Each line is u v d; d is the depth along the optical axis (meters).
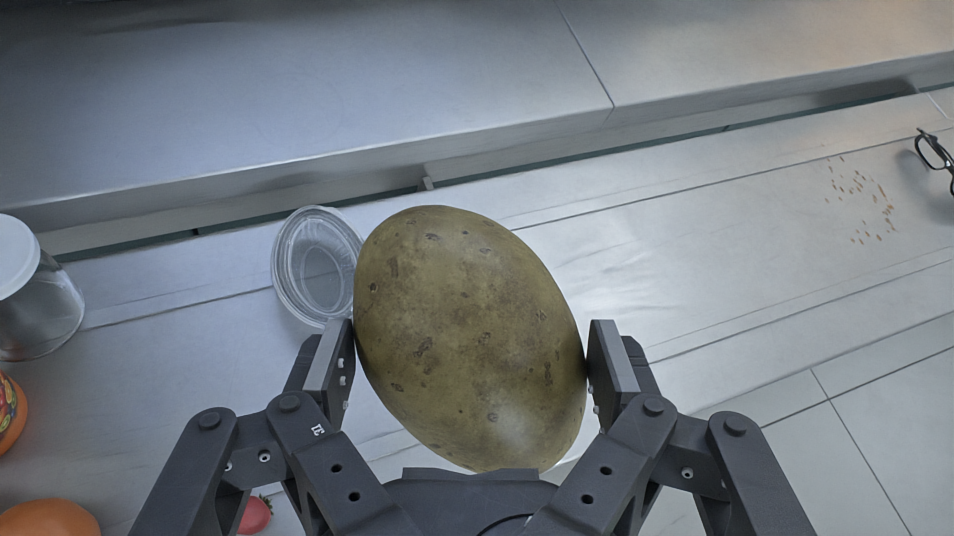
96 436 0.403
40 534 0.328
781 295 0.577
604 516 0.119
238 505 0.151
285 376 0.447
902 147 0.718
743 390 0.521
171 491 0.131
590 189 0.590
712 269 0.575
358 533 0.113
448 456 0.192
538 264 0.192
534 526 0.114
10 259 0.358
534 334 0.174
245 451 0.149
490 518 0.126
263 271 0.481
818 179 0.662
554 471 1.301
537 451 0.181
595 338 0.186
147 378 0.427
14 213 0.415
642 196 0.595
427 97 0.529
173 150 0.453
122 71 0.476
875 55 0.699
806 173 0.663
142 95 0.470
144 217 0.485
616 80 0.589
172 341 0.442
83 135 0.443
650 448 0.141
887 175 0.689
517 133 0.553
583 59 0.593
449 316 0.171
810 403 1.511
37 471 0.387
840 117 0.720
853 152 0.695
